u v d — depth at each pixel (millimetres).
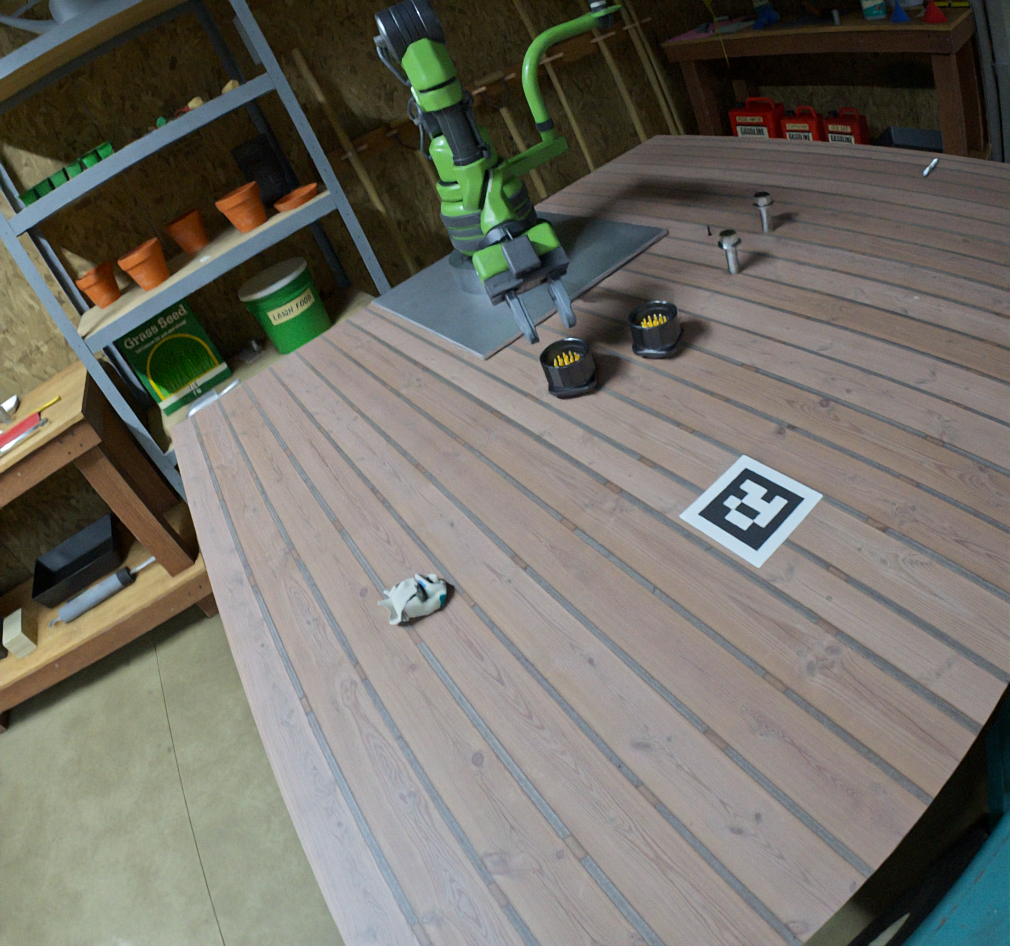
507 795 321
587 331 731
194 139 2026
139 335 1940
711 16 2662
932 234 526
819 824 204
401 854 312
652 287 743
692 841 239
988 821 429
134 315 1664
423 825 325
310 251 2298
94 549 2178
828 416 436
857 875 165
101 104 1875
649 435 537
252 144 1874
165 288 1677
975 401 344
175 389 2031
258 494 755
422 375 824
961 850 317
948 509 300
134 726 1610
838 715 250
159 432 1972
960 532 280
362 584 549
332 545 614
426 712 404
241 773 1341
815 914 162
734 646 330
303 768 400
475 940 242
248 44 1981
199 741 1481
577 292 807
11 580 2225
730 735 282
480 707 389
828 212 679
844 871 172
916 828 527
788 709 273
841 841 187
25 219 1479
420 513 598
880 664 256
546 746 340
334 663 481
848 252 591
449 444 671
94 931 997
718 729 290
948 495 307
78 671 1930
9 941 983
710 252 745
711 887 210
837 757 229
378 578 547
